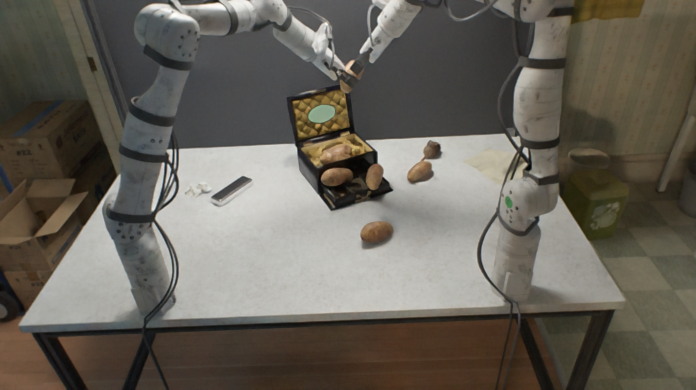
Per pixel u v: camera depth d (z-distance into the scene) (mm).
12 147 2327
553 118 992
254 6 1182
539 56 974
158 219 1585
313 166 1616
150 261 1166
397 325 2197
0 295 2221
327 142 1757
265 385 1982
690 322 2135
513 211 1089
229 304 1271
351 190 1615
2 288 2504
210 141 1940
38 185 2385
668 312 2185
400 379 1975
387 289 1288
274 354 2102
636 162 2915
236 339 2176
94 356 2138
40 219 2299
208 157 1895
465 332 2148
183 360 2099
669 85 2659
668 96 2696
